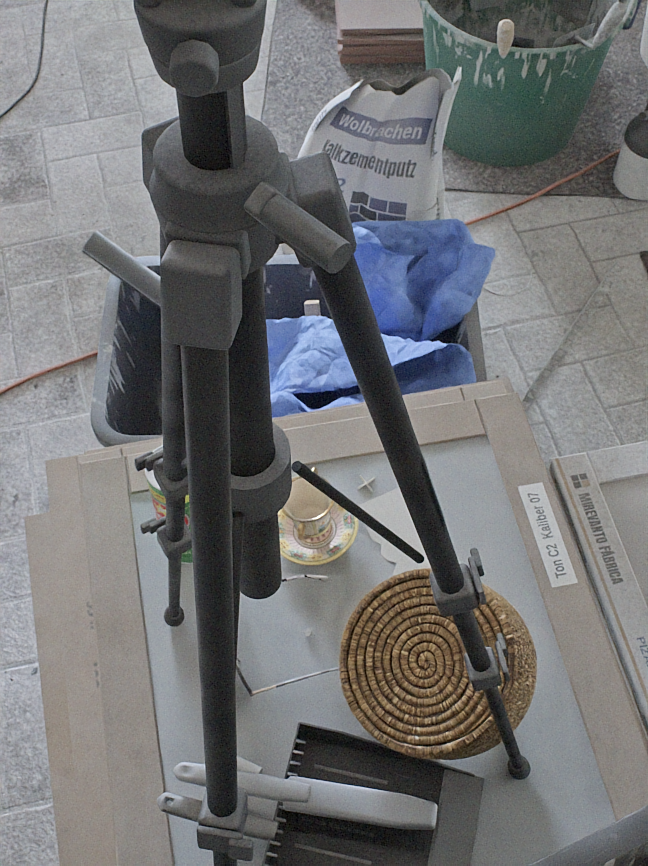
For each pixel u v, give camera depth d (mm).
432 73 1873
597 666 1303
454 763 1243
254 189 414
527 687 1167
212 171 414
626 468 1775
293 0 2872
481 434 1488
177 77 347
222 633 565
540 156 2506
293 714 1275
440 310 1908
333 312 505
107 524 1410
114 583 1363
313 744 1252
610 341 2240
